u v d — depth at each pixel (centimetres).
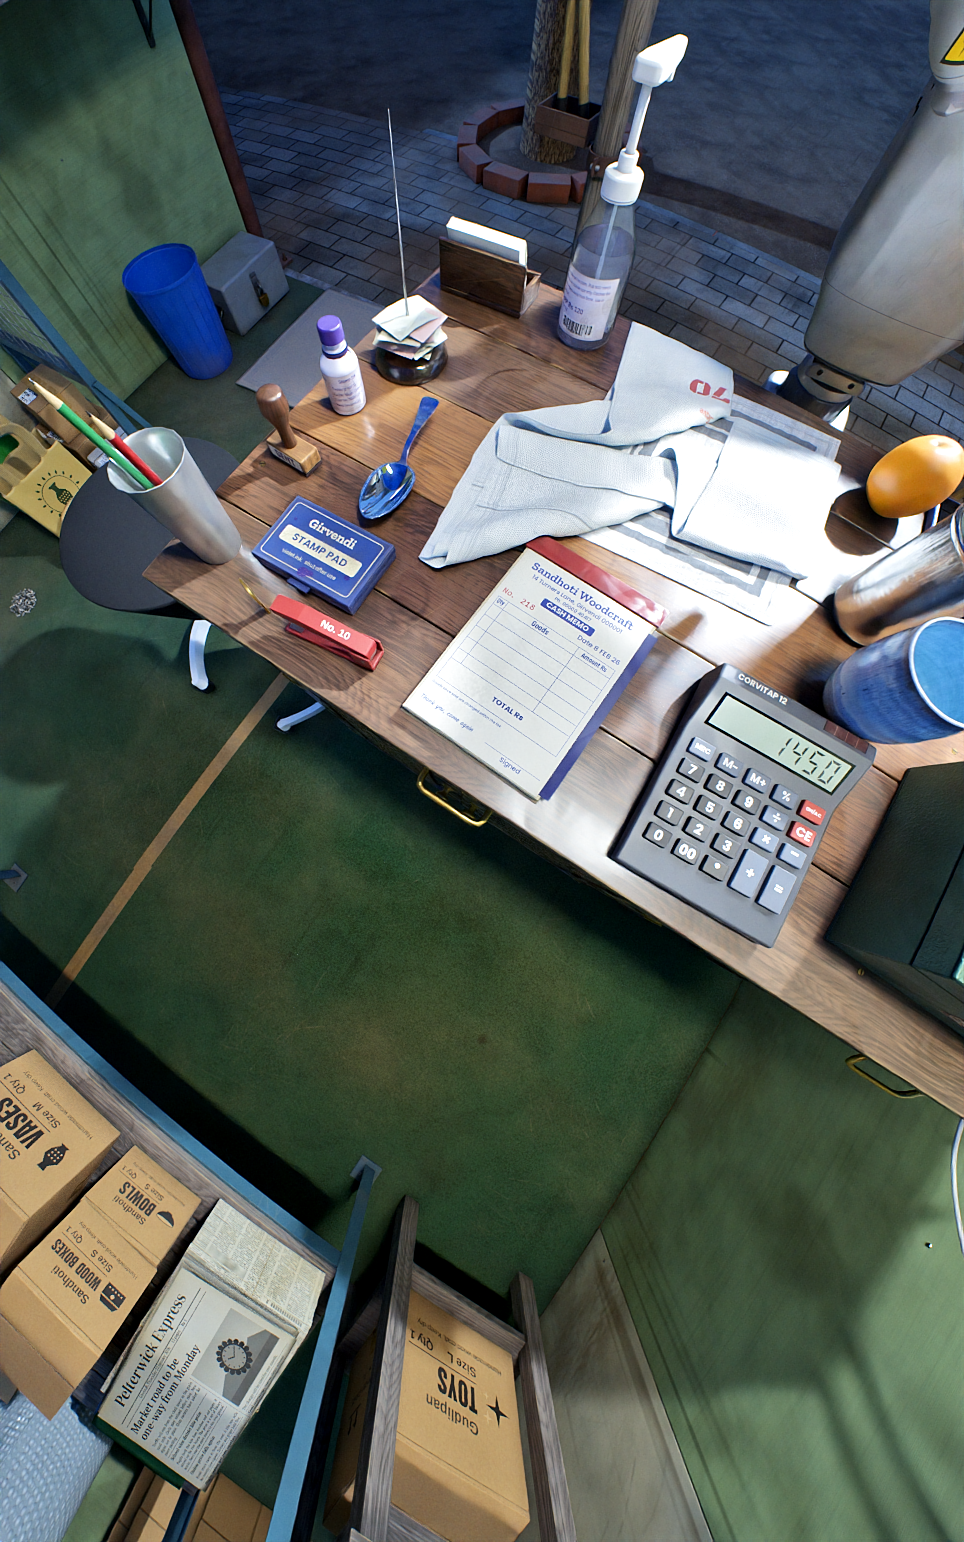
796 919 29.5
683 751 30.1
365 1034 106.1
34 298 105.6
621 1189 98.8
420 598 34.2
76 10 76.2
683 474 34.0
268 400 30.2
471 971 108.7
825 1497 40.1
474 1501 54.2
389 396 38.0
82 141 91.2
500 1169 100.0
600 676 31.6
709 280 153.5
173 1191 72.7
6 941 110.2
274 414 31.2
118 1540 70.9
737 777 29.7
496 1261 96.0
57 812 116.8
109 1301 52.9
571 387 38.1
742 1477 46.6
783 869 28.3
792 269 155.4
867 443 138.5
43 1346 46.7
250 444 139.3
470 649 32.1
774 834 29.1
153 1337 58.9
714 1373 58.1
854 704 27.5
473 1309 81.2
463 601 34.1
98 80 85.6
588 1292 87.4
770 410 37.5
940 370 145.8
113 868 113.9
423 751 31.9
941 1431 36.9
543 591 32.9
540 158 165.0
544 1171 99.8
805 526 34.2
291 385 142.6
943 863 24.6
